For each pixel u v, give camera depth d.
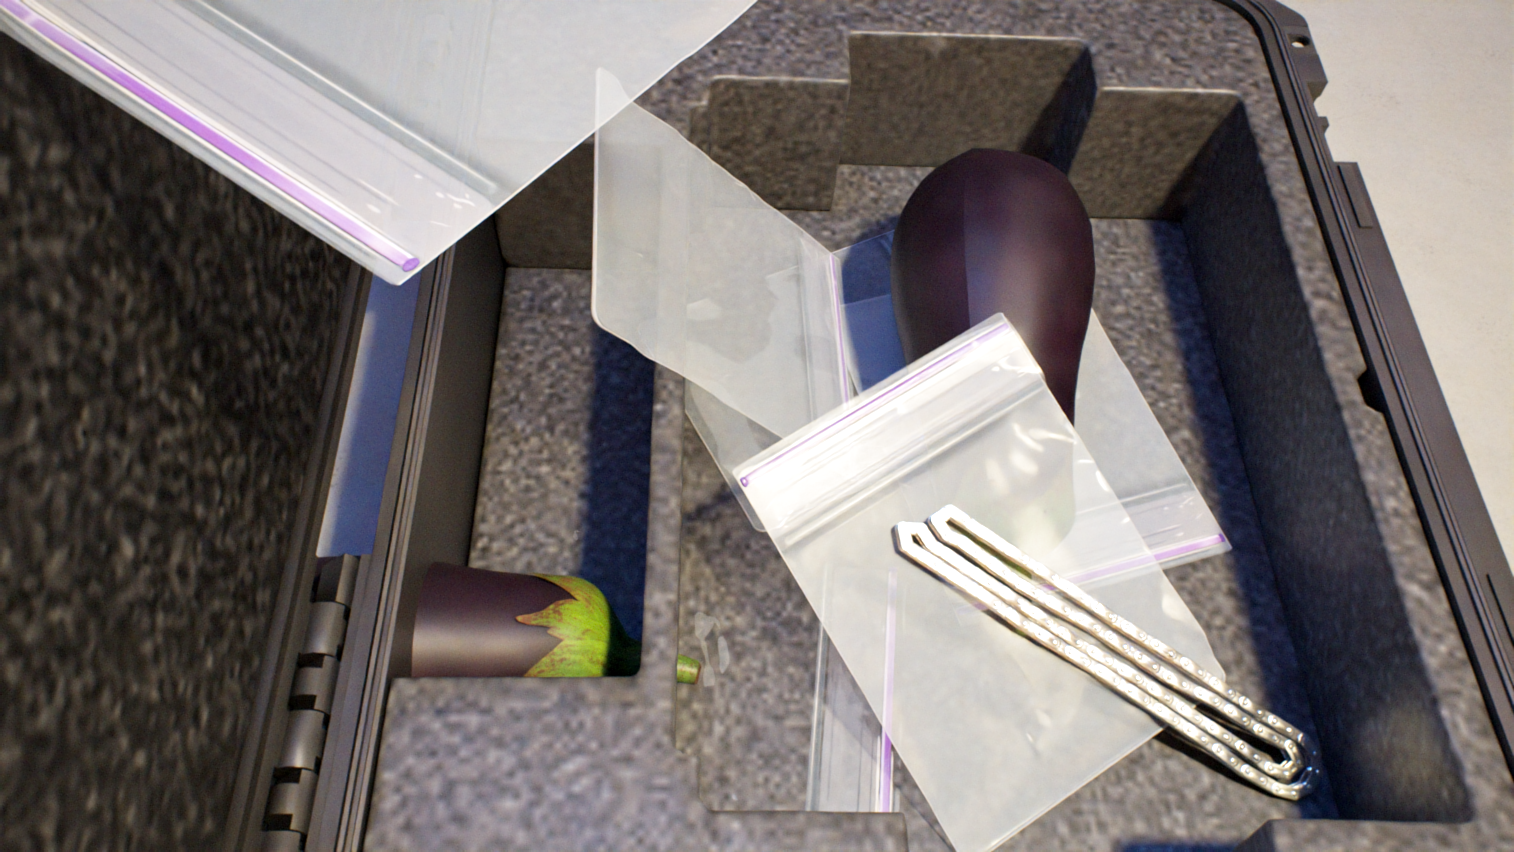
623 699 0.513
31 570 0.362
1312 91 0.742
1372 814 0.583
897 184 0.821
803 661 0.637
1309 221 0.680
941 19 0.752
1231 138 0.744
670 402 0.593
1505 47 1.006
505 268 0.767
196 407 0.451
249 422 0.487
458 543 0.641
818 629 0.647
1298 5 1.022
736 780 0.603
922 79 0.771
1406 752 0.557
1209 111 0.743
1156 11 0.767
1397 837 0.504
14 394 0.360
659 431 0.583
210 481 0.456
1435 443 0.603
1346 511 0.608
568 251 0.752
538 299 0.752
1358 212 0.679
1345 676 0.608
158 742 0.415
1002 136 0.810
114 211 0.413
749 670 0.633
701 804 0.493
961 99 0.785
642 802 0.492
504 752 0.499
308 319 0.543
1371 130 0.948
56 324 0.380
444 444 0.608
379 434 0.754
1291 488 0.661
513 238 0.742
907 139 0.810
